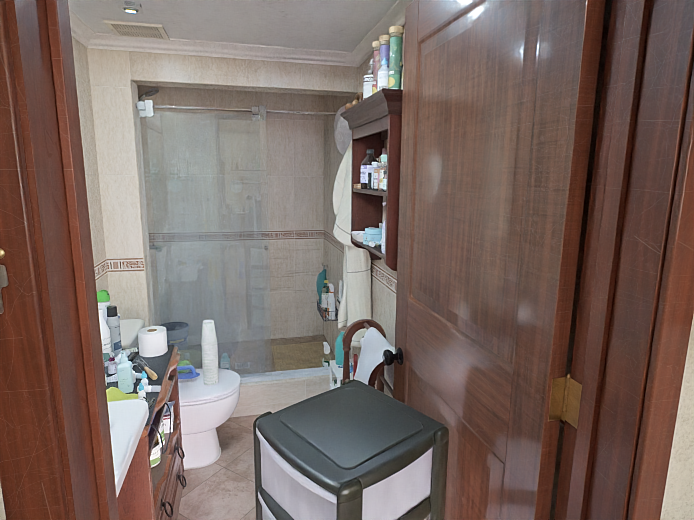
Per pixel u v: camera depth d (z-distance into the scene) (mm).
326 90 2535
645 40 677
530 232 888
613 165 729
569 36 769
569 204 792
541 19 838
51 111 502
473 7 1069
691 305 678
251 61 2416
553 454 891
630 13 688
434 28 1259
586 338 815
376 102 1619
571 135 773
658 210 666
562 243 804
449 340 1242
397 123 1580
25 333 469
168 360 1864
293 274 3814
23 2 444
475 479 1137
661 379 692
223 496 2085
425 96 1336
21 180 443
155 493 1543
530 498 920
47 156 487
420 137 1385
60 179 520
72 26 1983
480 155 1058
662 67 652
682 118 629
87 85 2217
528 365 910
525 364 919
